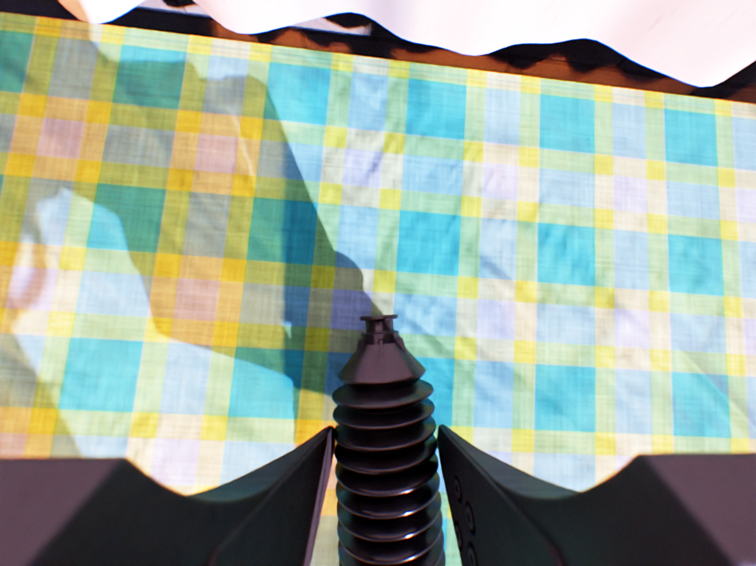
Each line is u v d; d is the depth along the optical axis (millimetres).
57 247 155
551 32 181
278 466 82
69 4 159
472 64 574
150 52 169
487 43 177
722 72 182
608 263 177
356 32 524
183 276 158
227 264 161
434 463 128
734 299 180
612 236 178
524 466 161
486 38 173
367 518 116
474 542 85
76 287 154
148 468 148
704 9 156
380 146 174
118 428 149
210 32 545
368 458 117
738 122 193
